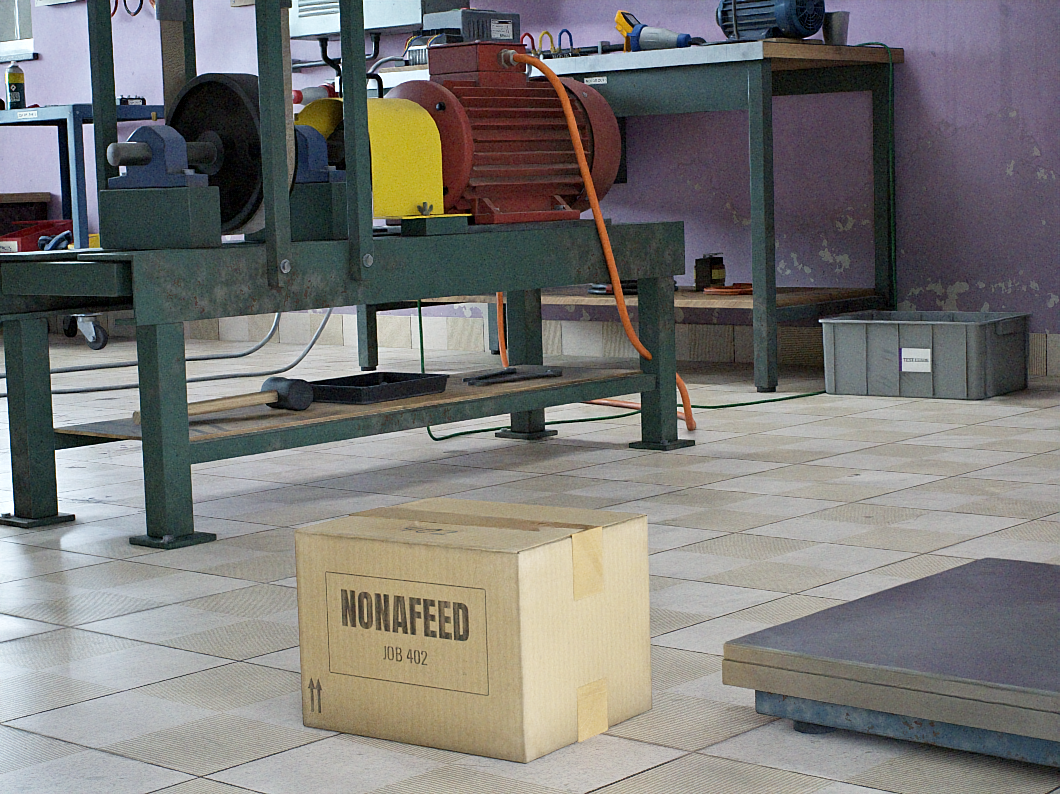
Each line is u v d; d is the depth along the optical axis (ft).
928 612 6.332
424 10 19.157
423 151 11.135
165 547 9.471
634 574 6.231
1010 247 16.073
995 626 6.110
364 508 10.492
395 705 6.053
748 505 10.191
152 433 9.556
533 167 11.750
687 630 7.441
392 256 10.591
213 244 10.024
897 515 9.755
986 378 14.446
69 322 23.636
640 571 6.260
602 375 12.186
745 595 8.024
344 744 6.072
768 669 5.930
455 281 10.958
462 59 11.714
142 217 10.149
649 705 6.331
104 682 6.939
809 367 17.233
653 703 6.427
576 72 16.173
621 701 6.195
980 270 16.268
